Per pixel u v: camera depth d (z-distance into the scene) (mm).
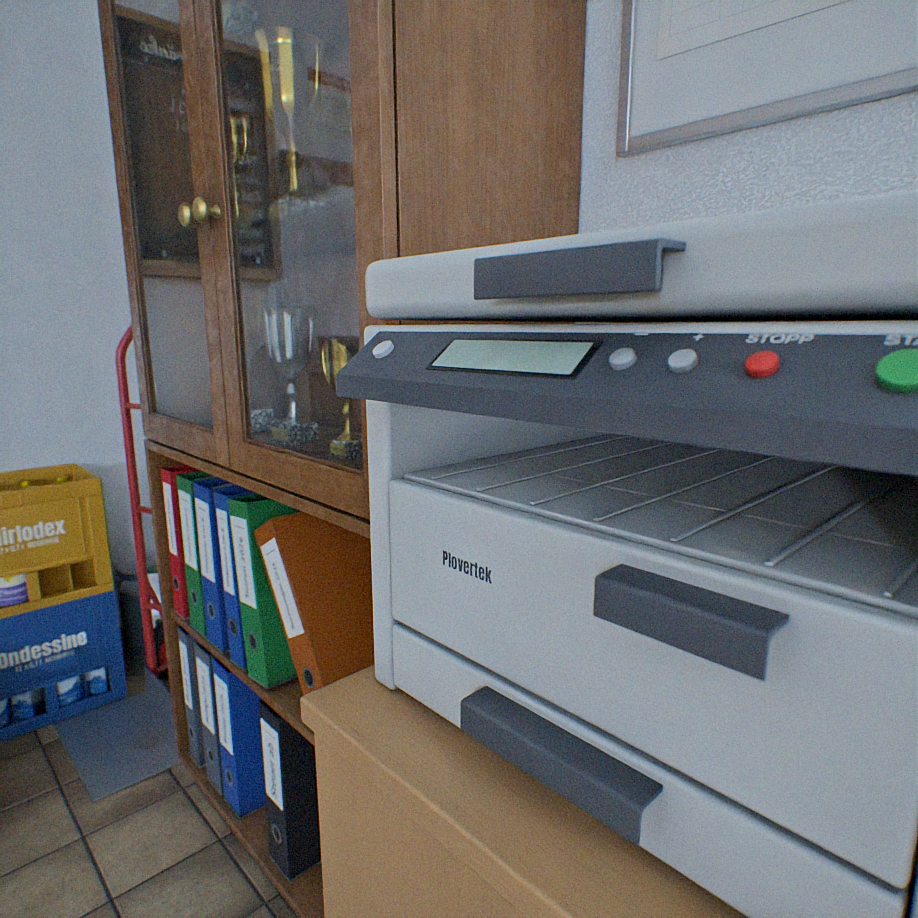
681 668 335
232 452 977
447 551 463
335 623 960
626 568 345
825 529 369
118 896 1172
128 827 1331
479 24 674
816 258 263
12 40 1633
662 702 346
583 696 387
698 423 269
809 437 237
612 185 811
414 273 448
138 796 1419
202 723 1322
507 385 349
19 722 1628
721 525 381
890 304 250
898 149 591
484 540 432
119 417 1942
